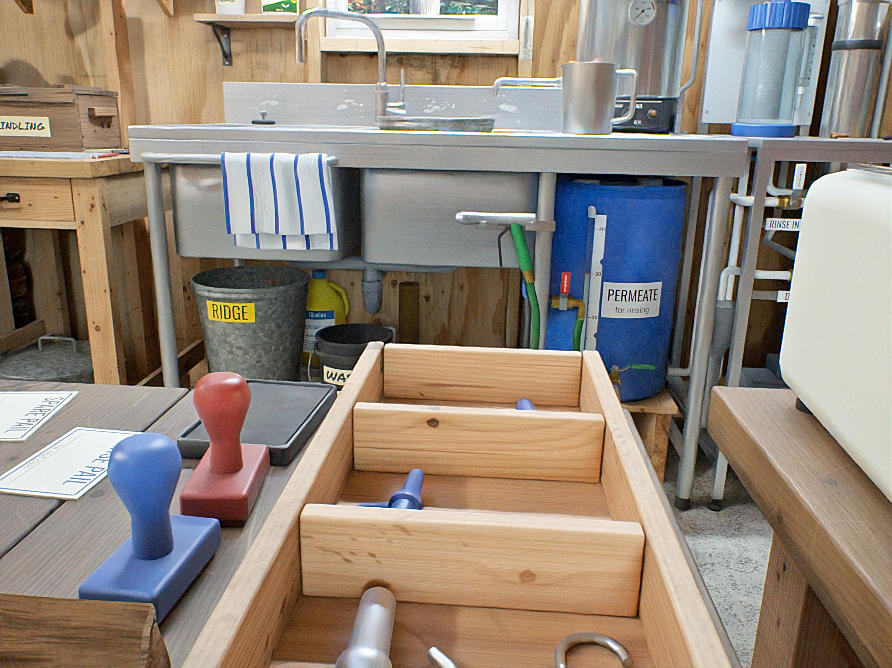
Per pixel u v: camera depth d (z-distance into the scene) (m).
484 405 0.542
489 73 2.249
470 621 0.310
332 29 2.232
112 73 2.251
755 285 2.367
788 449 0.430
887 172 0.371
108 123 2.090
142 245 2.447
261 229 1.638
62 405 0.546
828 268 0.416
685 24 1.855
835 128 1.969
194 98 2.338
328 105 2.203
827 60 2.166
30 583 0.343
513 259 1.720
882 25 1.890
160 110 2.357
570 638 0.295
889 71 2.025
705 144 1.569
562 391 0.539
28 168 1.678
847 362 0.382
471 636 0.301
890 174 0.367
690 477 1.815
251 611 0.255
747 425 0.463
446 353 0.538
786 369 0.476
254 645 0.260
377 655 0.261
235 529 0.391
